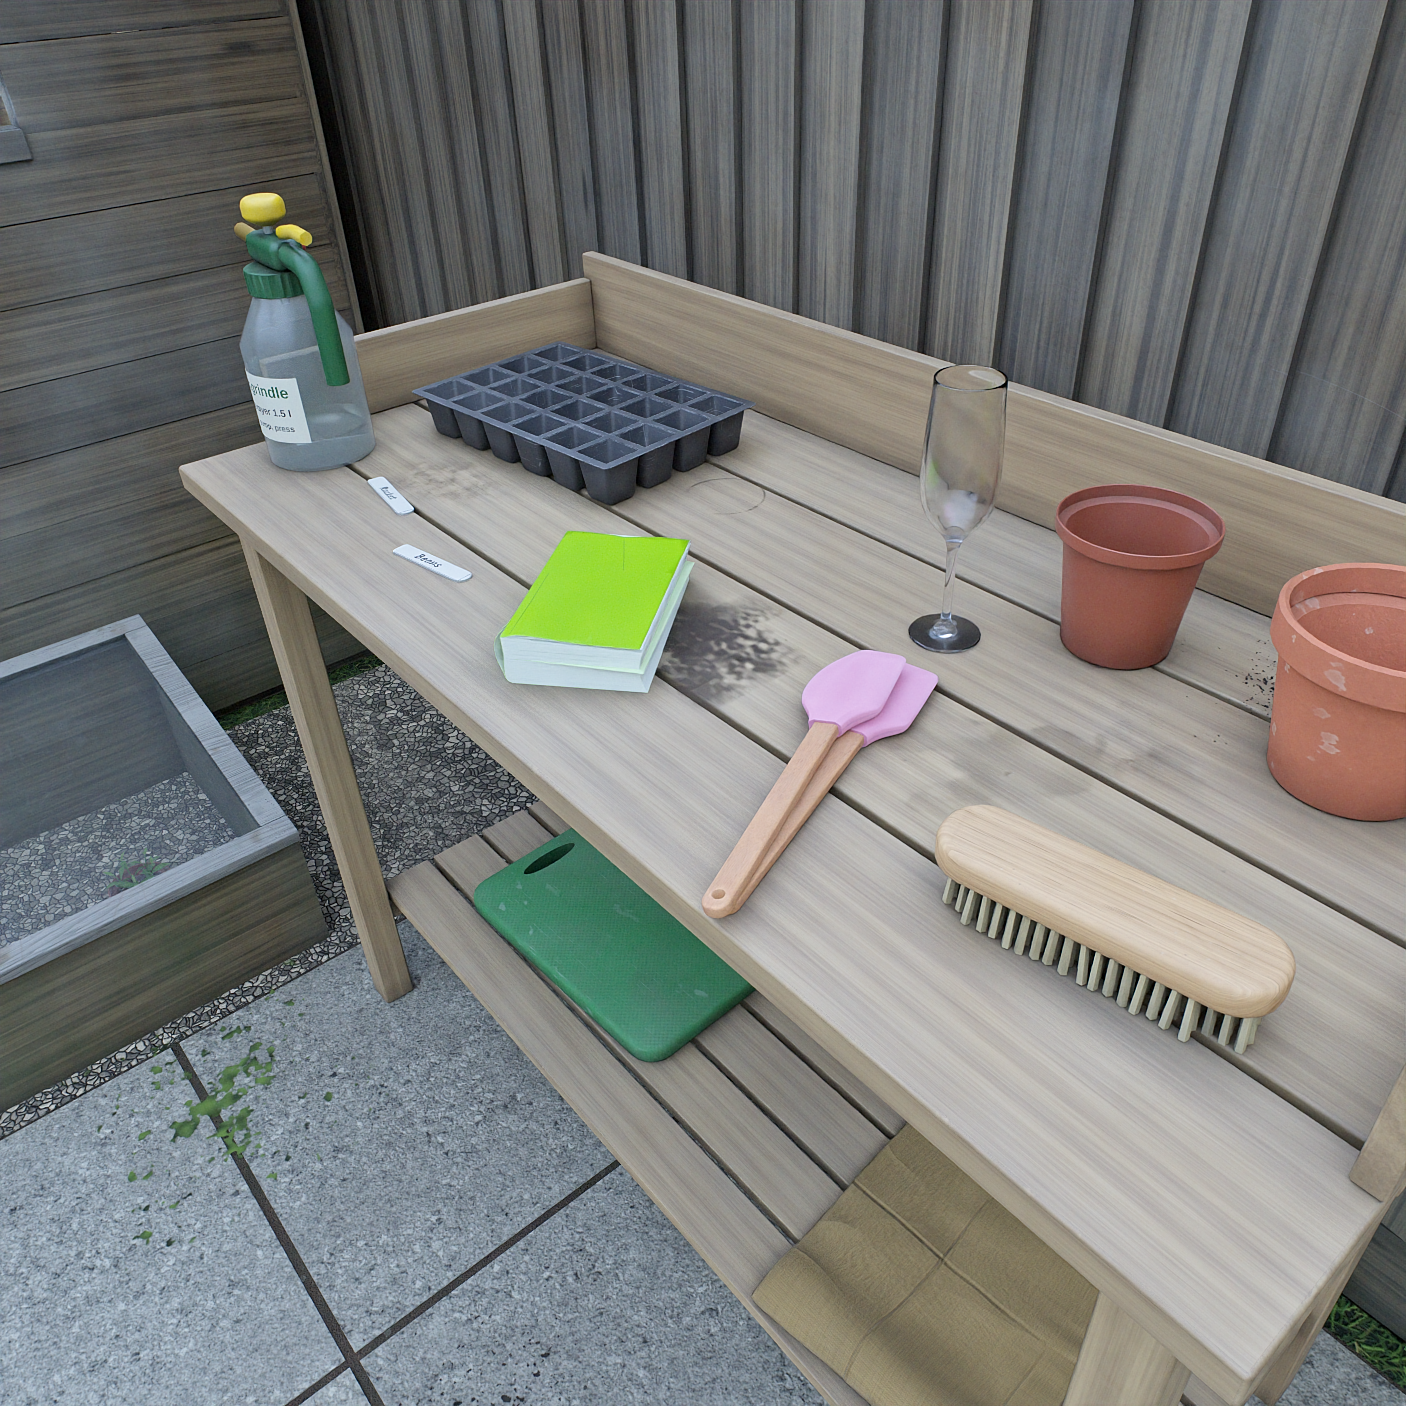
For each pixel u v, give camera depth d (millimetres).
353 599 1023
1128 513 914
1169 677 884
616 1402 1279
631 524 1124
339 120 2104
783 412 1309
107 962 1617
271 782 2188
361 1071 1647
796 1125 1326
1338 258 909
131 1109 1609
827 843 746
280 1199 1491
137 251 1895
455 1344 1335
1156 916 616
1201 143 947
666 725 856
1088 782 787
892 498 1151
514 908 1582
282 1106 1604
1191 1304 501
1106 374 1106
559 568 970
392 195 2064
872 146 1214
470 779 2175
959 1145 576
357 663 2520
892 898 704
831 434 1262
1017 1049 612
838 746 810
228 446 2128
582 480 1184
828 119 1239
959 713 855
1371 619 773
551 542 1099
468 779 2175
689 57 1368
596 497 1164
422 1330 1349
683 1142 1313
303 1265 1420
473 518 1146
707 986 1460
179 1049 1692
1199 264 990
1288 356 959
